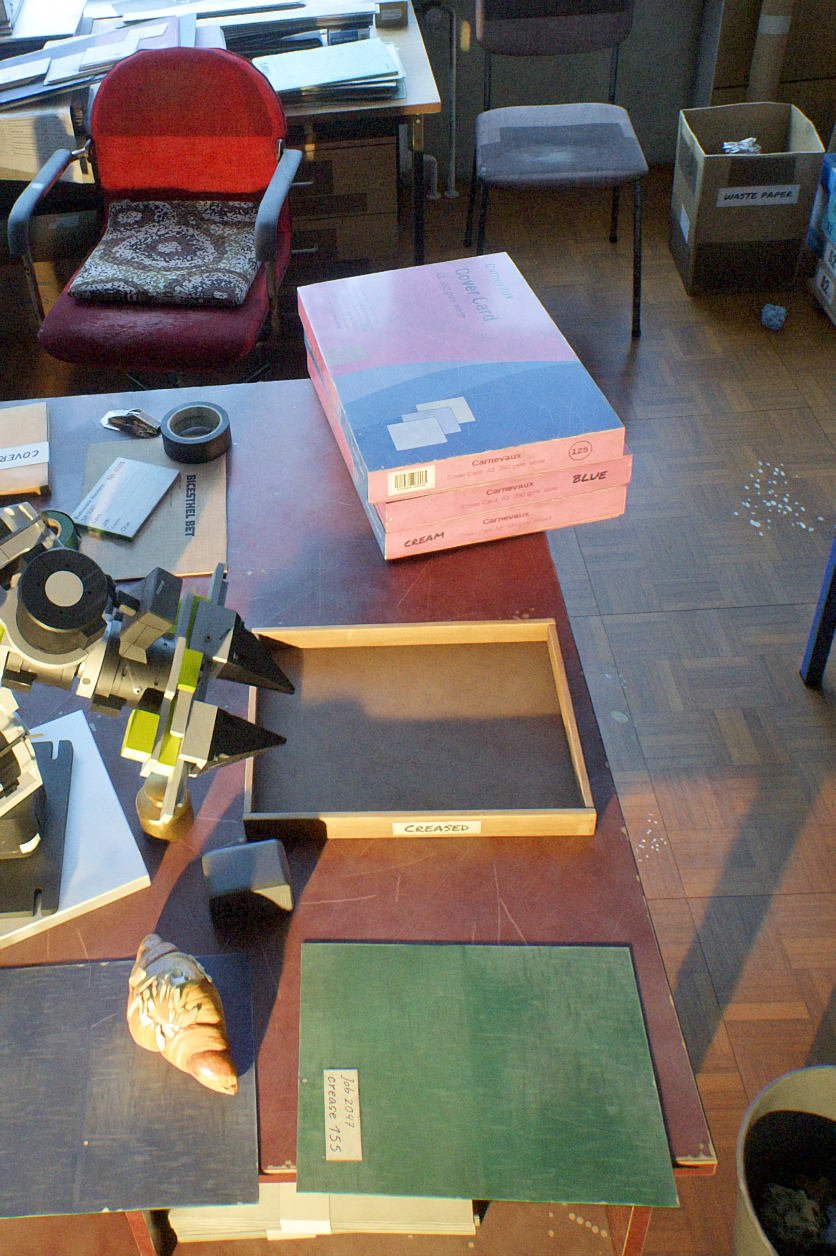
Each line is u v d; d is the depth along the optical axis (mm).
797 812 2119
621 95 3873
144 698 918
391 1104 1087
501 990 1157
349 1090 1100
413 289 1822
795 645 2402
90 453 1866
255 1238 1278
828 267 3163
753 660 2385
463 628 1475
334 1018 1153
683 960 1937
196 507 1742
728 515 2703
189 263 2636
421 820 1276
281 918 1239
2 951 1243
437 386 1628
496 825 1274
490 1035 1125
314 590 1595
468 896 1237
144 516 1726
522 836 1283
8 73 2941
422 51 3089
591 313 3375
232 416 1908
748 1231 1440
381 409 1601
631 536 2684
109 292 2607
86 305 2630
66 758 1389
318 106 2892
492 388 1612
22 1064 1149
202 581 1629
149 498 1755
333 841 1302
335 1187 1040
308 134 3000
